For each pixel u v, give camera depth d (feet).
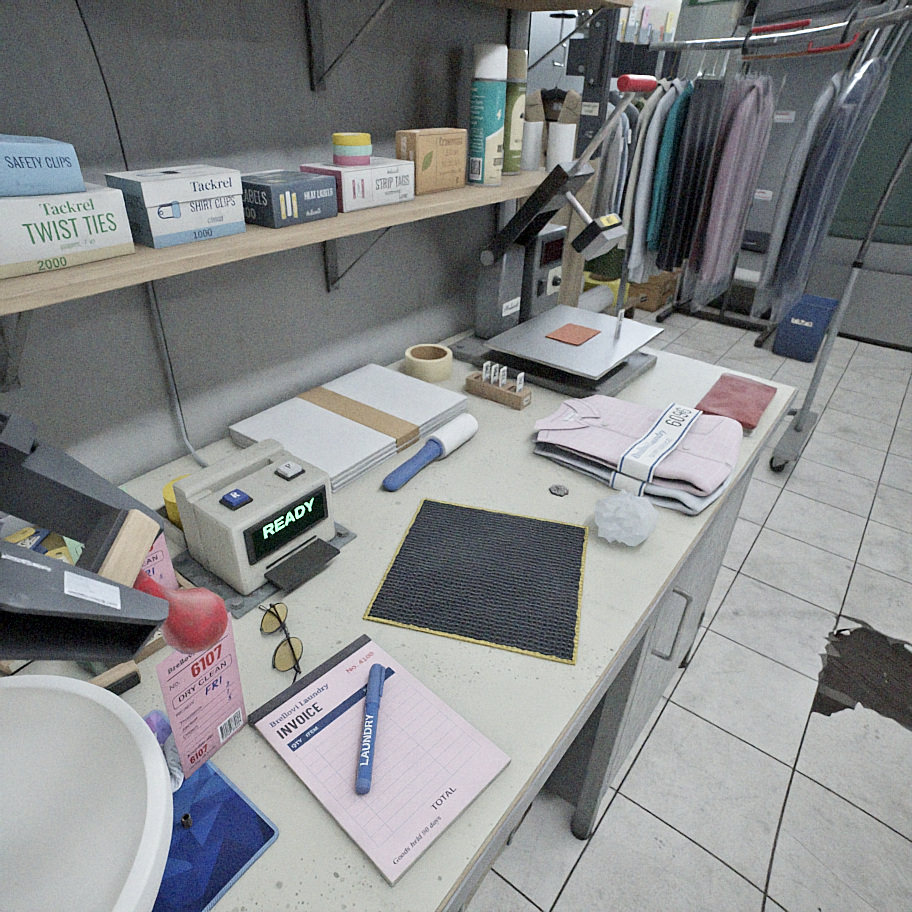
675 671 5.290
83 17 2.375
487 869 3.759
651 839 4.498
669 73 11.946
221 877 1.603
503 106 3.661
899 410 10.655
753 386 4.105
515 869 4.308
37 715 1.327
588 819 4.320
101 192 2.147
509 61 3.986
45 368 2.644
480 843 1.698
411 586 2.535
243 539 2.318
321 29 3.092
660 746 5.146
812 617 6.432
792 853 4.472
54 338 2.632
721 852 4.441
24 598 0.694
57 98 2.368
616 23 7.703
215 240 2.510
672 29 11.529
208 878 1.601
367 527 2.870
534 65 4.263
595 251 3.905
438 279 4.615
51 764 1.331
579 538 2.826
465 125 4.261
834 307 12.190
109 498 0.994
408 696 2.073
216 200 2.496
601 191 10.498
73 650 0.777
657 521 2.968
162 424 3.199
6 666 2.090
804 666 5.882
